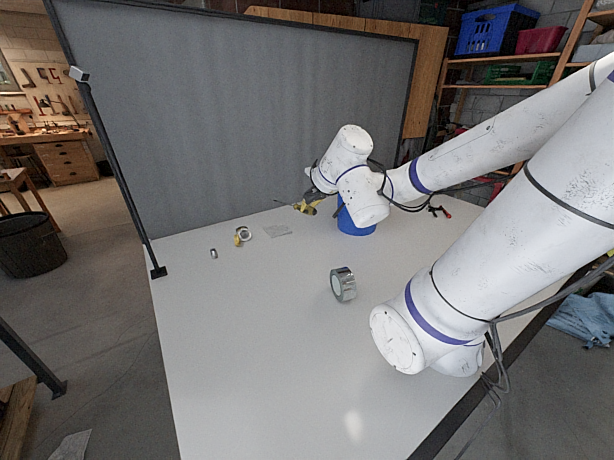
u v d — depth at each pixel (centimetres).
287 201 166.9
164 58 101.8
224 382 67.3
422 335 49.0
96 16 87.1
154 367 163.2
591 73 33.5
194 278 103.5
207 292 96.6
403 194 67.2
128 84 99.0
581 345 177.7
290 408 61.9
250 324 83.7
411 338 50.1
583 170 24.7
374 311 59.2
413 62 173.0
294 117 143.7
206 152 125.8
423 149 260.8
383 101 175.9
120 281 234.6
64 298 215.8
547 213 28.0
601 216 25.1
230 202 143.9
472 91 260.4
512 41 199.8
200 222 139.6
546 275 31.8
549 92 37.9
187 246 124.1
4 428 118.9
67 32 85.0
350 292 86.9
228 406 62.3
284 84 132.9
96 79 93.6
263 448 55.1
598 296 184.3
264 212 157.4
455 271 40.4
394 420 59.8
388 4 176.9
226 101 121.0
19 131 401.5
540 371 161.4
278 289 98.1
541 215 28.5
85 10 85.2
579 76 34.9
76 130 438.4
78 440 129.5
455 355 66.7
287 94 136.0
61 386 149.8
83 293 221.0
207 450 54.8
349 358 73.3
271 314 87.3
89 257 267.2
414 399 63.8
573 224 26.7
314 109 148.7
